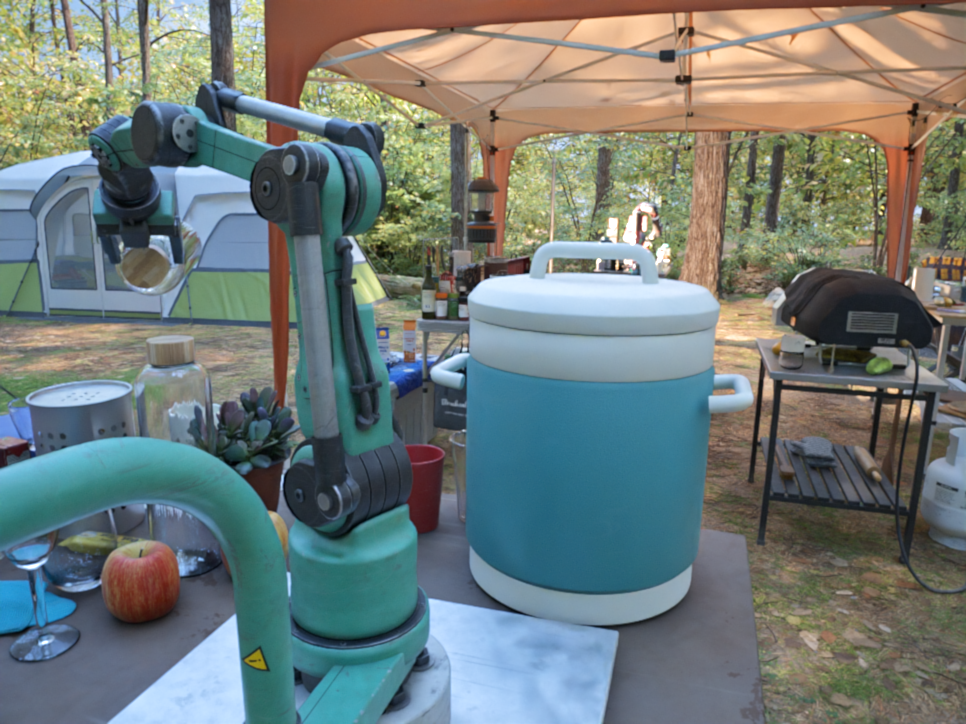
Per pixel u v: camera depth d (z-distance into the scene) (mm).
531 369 646
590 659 610
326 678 445
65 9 43495
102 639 647
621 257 720
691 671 619
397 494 481
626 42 4321
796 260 15701
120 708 555
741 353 6718
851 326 2561
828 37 4044
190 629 669
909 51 3525
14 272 8579
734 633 678
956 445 2659
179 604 712
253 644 328
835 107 4673
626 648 653
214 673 580
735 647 655
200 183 8261
